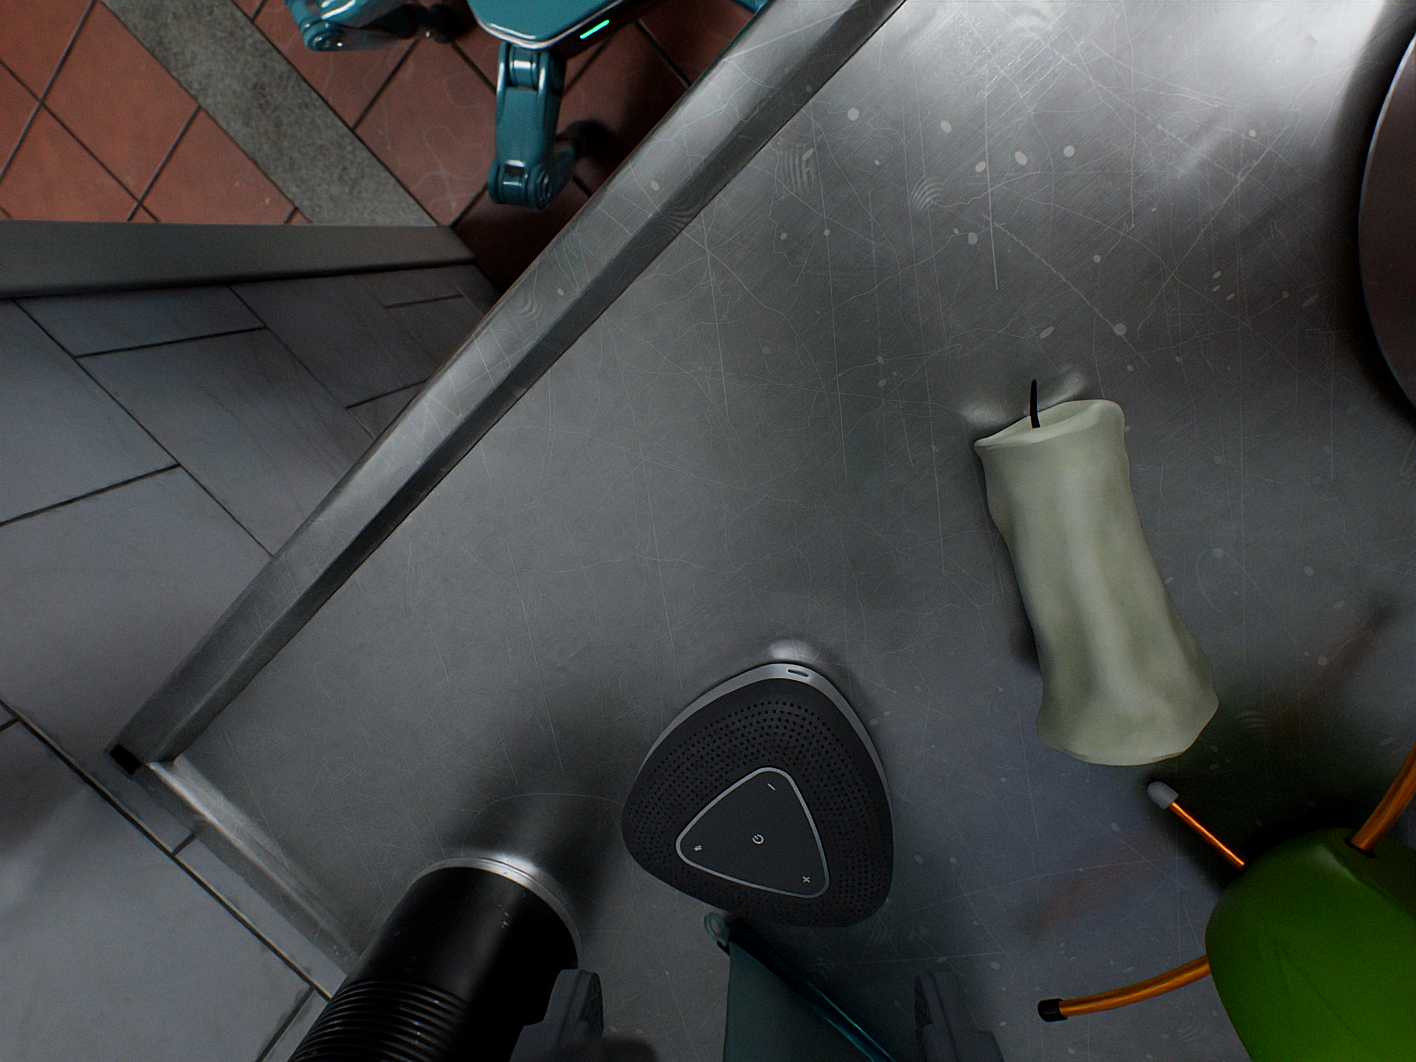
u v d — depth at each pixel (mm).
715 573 336
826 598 330
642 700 363
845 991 395
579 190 1170
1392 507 278
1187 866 338
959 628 323
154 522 542
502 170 945
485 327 311
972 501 306
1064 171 265
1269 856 296
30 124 1302
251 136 1235
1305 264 260
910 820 356
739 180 285
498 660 371
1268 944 270
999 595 315
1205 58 248
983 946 371
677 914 400
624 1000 426
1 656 424
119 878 402
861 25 259
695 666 352
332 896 444
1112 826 338
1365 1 237
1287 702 307
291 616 378
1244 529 290
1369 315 250
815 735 316
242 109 1224
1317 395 272
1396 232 227
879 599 326
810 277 291
